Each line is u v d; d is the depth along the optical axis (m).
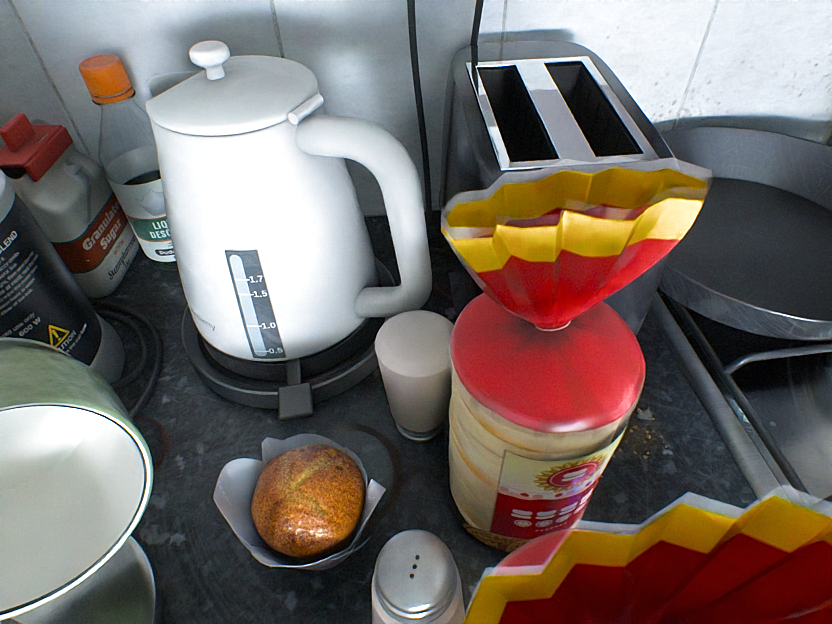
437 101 0.536
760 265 0.481
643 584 0.150
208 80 0.343
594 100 0.421
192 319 0.488
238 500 0.328
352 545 0.327
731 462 0.400
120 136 0.518
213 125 0.311
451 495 0.387
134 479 0.273
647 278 0.350
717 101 0.578
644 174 0.225
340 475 0.321
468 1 0.474
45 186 0.465
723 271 0.476
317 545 0.301
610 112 0.393
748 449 0.399
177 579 0.351
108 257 0.525
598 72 0.427
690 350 0.466
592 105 0.426
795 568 0.143
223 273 0.369
